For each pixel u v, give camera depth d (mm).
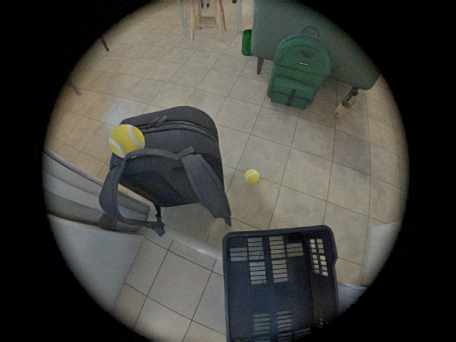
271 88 902
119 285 556
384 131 884
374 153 819
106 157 843
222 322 539
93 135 912
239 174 785
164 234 678
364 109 958
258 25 770
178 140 341
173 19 1576
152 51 1276
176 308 560
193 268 622
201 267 624
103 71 1200
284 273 591
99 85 1119
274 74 828
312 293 553
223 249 453
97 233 403
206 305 566
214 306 564
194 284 598
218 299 574
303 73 765
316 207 710
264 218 698
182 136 348
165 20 1580
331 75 849
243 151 838
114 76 1153
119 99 1033
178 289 590
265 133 882
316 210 705
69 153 865
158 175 401
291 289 566
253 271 598
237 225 688
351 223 674
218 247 654
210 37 1338
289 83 797
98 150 865
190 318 545
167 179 440
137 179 396
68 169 315
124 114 971
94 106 1020
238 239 648
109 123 945
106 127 933
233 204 726
